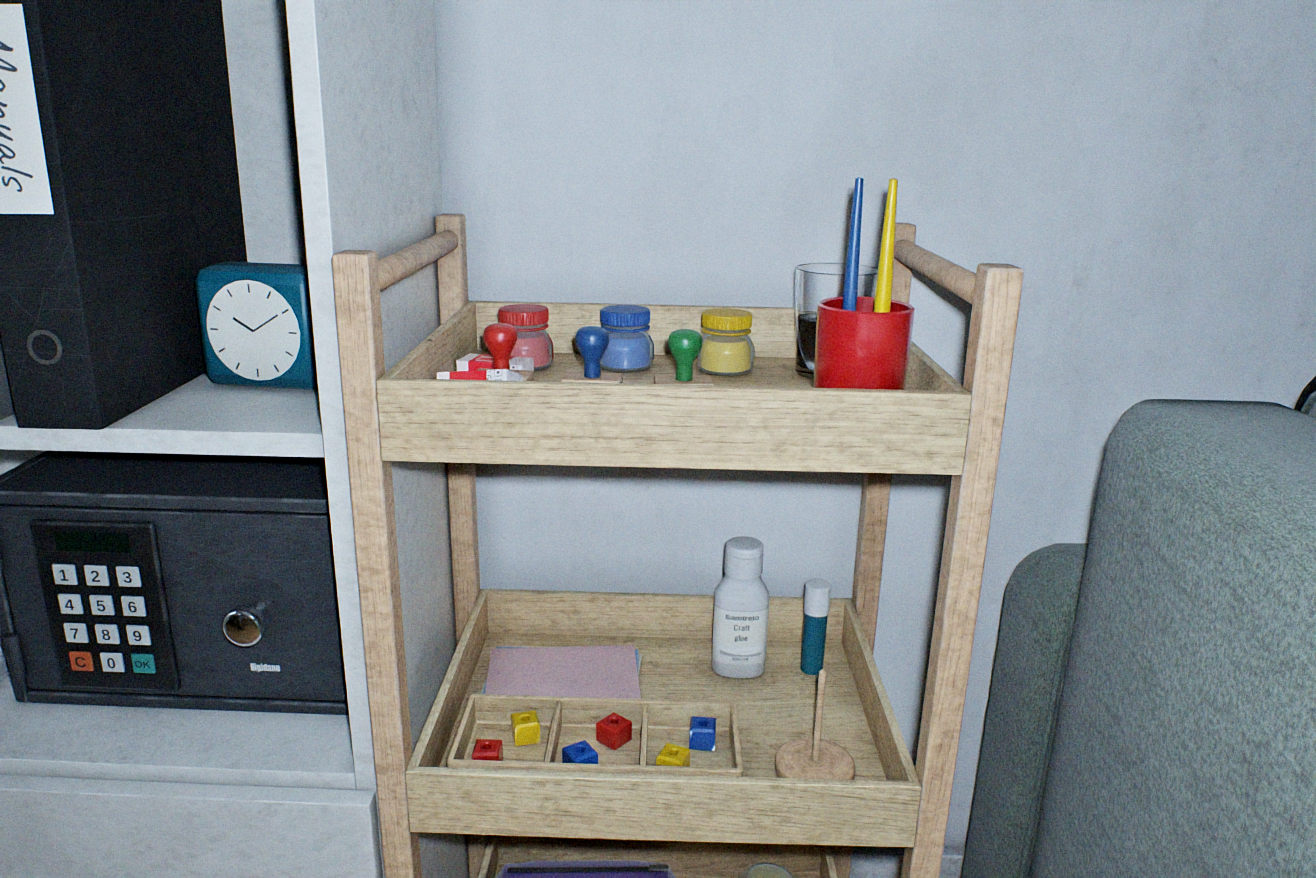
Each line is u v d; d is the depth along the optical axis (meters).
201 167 0.819
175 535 0.775
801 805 0.734
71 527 0.766
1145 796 0.645
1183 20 0.874
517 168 0.931
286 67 0.875
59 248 0.638
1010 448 1.006
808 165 0.923
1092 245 0.940
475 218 0.946
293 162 0.901
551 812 0.742
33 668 0.817
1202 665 0.580
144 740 0.783
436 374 0.775
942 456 0.645
